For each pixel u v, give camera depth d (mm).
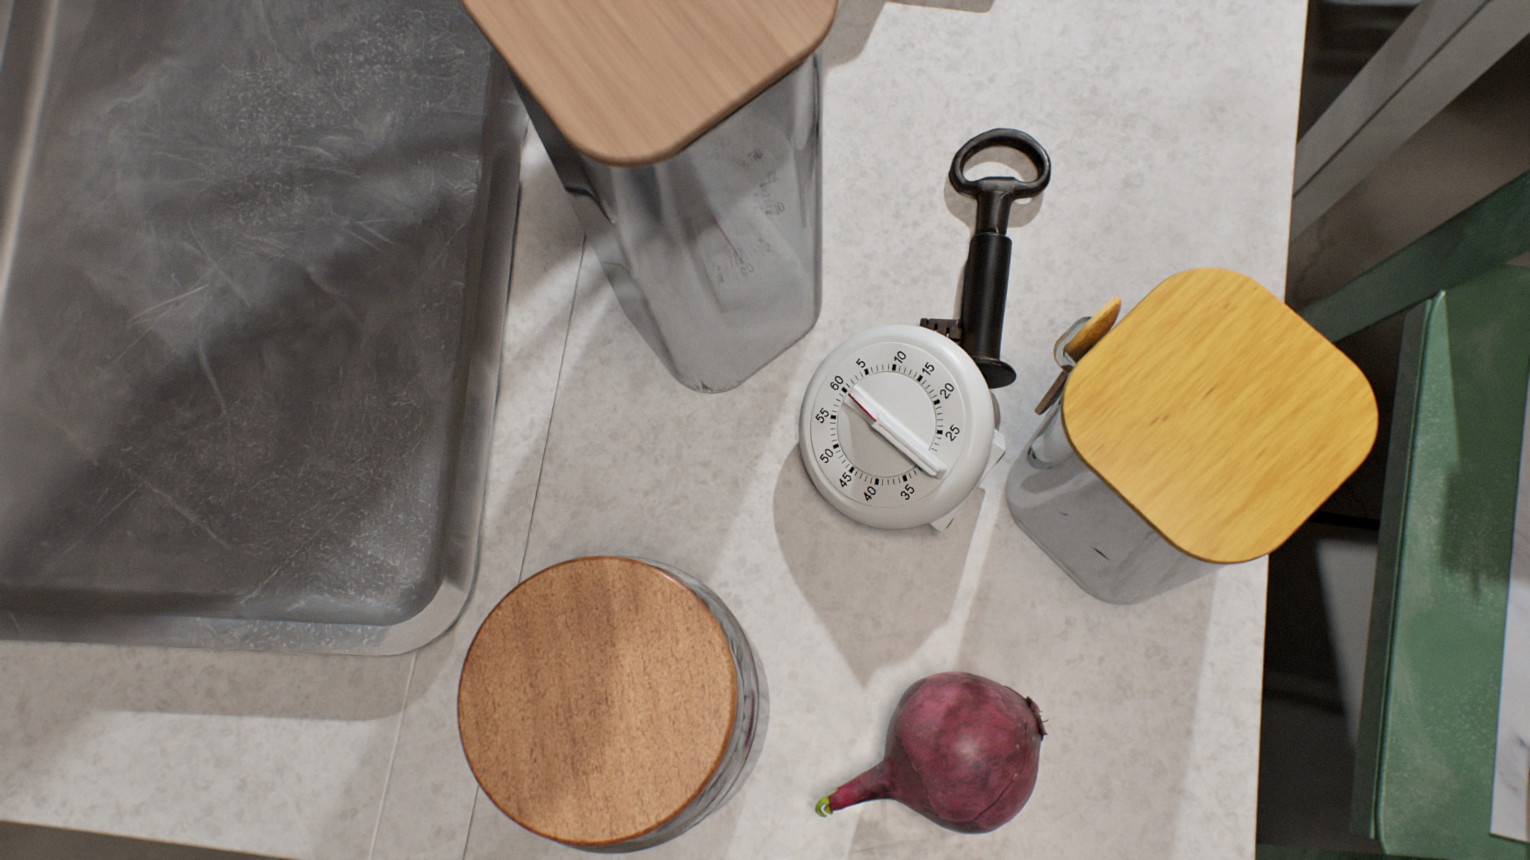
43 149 760
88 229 747
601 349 723
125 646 694
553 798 500
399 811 669
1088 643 675
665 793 498
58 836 1367
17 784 680
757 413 710
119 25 777
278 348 727
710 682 507
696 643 511
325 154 753
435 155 751
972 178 738
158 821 673
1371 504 1393
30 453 718
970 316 694
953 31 759
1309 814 1323
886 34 761
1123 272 721
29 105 763
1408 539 938
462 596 671
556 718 507
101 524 707
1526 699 908
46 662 694
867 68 756
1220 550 501
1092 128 742
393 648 666
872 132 747
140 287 738
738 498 700
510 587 693
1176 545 503
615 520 700
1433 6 1068
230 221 746
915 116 748
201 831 671
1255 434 511
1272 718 1346
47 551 705
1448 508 942
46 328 734
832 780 664
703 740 502
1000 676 673
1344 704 1346
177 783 677
